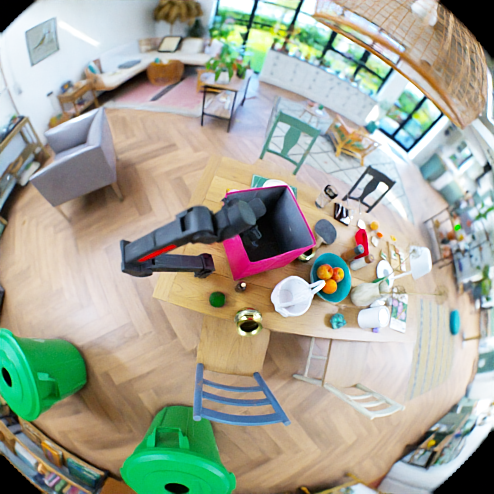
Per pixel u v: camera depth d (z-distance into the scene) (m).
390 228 1.220
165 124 2.206
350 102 3.264
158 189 1.792
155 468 0.402
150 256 0.446
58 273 1.264
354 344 1.110
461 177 3.203
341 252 1.015
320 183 2.296
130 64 2.067
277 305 0.720
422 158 3.717
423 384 1.436
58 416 0.706
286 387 1.314
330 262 0.930
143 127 2.123
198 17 2.178
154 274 1.483
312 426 1.170
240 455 0.977
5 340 0.411
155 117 2.243
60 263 1.301
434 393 1.373
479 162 2.230
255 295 0.829
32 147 1.353
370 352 1.552
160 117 2.257
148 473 0.374
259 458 0.977
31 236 1.285
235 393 1.236
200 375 0.758
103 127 1.151
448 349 1.754
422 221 2.761
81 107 1.914
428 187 3.673
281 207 0.818
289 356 1.429
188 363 1.271
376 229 1.117
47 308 1.116
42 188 0.955
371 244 1.099
